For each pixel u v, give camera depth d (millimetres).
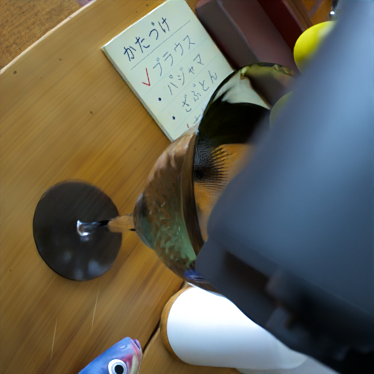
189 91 361
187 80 362
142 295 294
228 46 398
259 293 75
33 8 998
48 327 236
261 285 75
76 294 257
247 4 446
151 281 302
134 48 327
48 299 242
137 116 323
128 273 290
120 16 327
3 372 199
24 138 253
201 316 274
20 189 245
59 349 237
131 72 321
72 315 251
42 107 266
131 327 281
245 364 255
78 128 284
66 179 271
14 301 224
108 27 317
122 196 300
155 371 285
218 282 85
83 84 293
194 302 287
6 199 237
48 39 277
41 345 229
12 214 238
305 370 286
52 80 275
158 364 288
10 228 235
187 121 353
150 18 345
